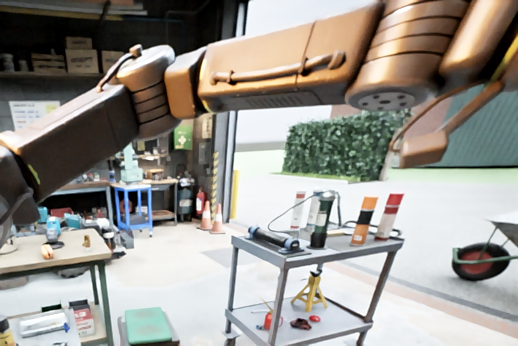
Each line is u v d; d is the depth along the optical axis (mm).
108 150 401
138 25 4635
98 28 4513
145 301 2940
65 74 4389
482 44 227
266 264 3663
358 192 7985
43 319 1631
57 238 1859
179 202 5688
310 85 295
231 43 339
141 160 5483
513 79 235
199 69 369
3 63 4215
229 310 2047
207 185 5387
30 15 4253
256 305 2130
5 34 4260
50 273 3735
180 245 4507
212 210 5396
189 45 4933
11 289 3355
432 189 7648
